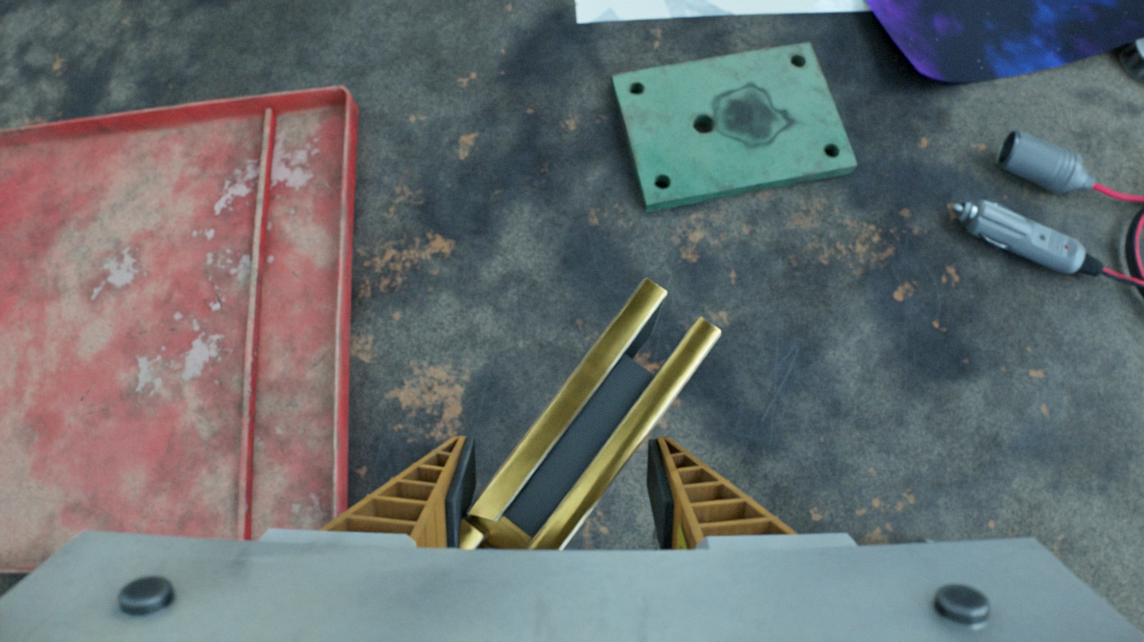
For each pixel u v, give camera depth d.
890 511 0.357
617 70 0.438
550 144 0.426
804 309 0.390
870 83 0.427
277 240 0.416
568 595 0.082
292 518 0.371
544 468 0.154
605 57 0.441
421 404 0.386
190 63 0.459
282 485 0.376
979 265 0.391
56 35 0.475
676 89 0.421
